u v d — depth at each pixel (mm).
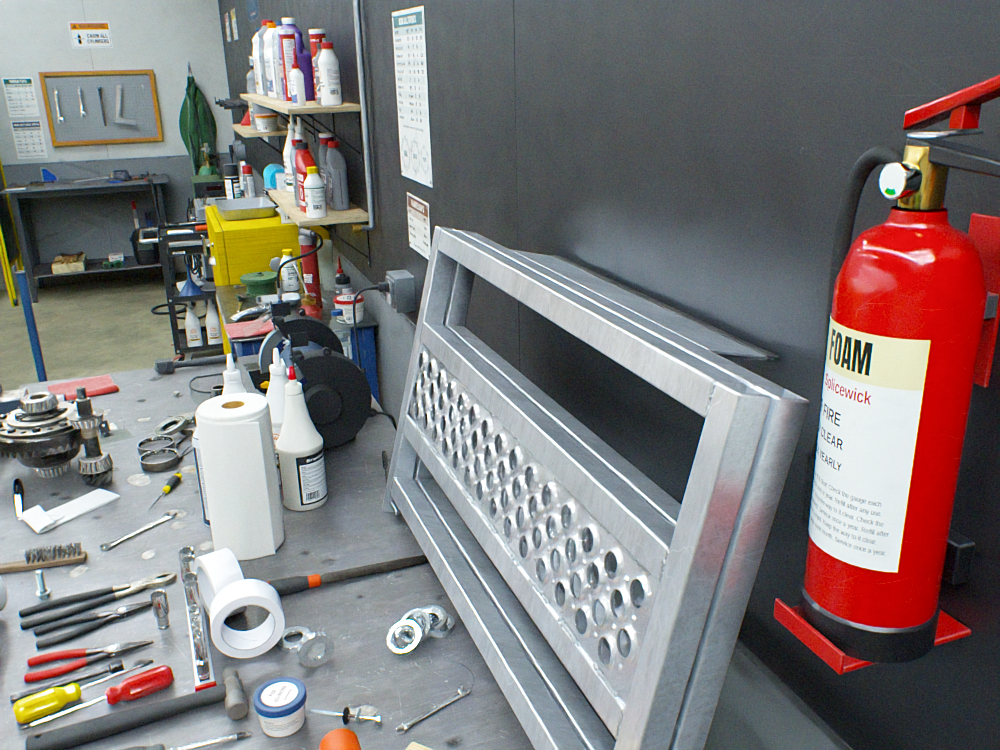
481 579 1382
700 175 1105
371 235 2990
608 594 960
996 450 750
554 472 1094
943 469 708
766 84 963
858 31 830
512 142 1679
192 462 2024
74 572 1595
